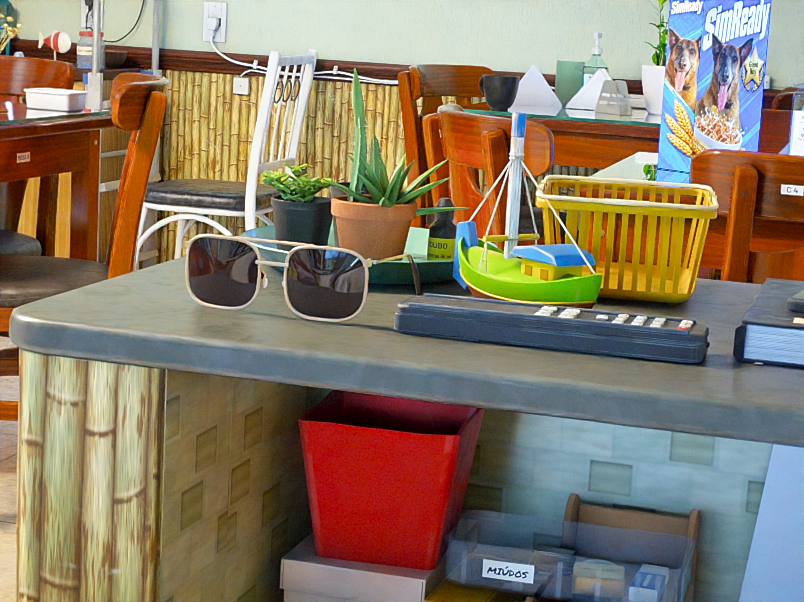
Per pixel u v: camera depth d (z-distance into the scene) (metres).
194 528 1.241
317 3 5.277
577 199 1.328
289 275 1.224
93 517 1.187
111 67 5.355
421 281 1.389
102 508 1.184
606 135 4.390
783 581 1.456
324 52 5.293
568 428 1.504
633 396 1.057
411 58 5.215
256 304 1.269
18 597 1.221
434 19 5.176
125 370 1.163
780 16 4.878
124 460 1.173
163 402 1.170
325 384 1.116
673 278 1.340
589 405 1.065
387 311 1.269
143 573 1.182
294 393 1.413
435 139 3.108
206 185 5.165
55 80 3.948
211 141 5.443
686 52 3.024
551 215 1.461
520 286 1.263
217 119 5.426
